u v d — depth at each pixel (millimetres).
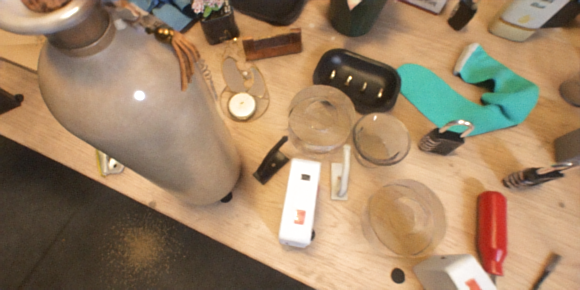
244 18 509
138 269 1173
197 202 362
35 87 458
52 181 1306
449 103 444
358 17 444
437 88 454
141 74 170
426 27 501
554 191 397
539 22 447
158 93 178
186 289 1147
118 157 212
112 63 163
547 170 339
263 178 400
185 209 389
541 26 495
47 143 424
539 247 371
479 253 368
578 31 496
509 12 454
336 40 491
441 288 308
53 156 417
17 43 465
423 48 485
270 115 440
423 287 354
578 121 435
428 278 327
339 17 461
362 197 394
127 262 1183
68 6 131
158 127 189
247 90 439
